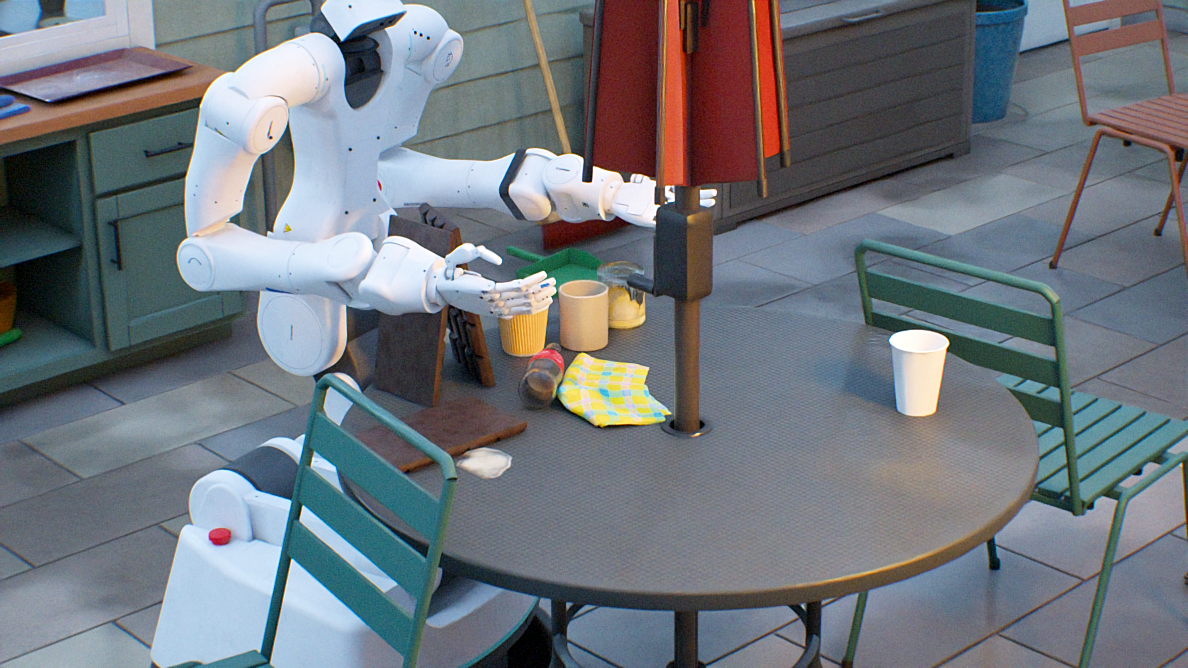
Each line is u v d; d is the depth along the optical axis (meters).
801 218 6.514
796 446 3.243
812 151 6.568
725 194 6.352
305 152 3.463
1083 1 8.581
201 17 5.766
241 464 3.799
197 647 3.716
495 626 3.664
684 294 3.200
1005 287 5.948
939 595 4.308
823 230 6.409
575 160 3.558
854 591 2.869
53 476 4.855
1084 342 5.564
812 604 3.407
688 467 3.178
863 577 2.867
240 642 3.620
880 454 3.213
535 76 6.664
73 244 5.204
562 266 6.125
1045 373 3.534
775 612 4.253
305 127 3.426
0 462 4.926
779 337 3.654
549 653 3.890
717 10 3.038
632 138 3.129
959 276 6.032
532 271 6.018
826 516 3.023
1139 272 6.054
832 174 6.662
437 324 3.357
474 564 2.907
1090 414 4.002
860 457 3.204
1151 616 4.209
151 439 5.045
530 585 2.870
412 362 3.403
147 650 4.120
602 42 3.072
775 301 5.860
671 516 3.028
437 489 3.115
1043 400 3.571
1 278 5.521
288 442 3.886
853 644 4.033
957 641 4.134
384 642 3.478
